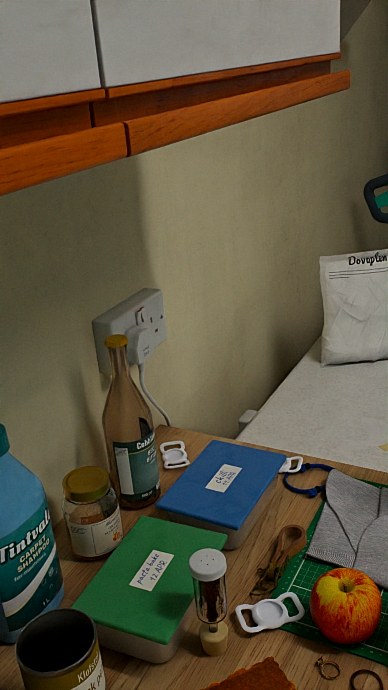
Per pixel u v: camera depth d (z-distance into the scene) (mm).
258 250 1453
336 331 1408
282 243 1577
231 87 563
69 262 886
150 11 425
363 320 1396
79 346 929
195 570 660
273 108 587
